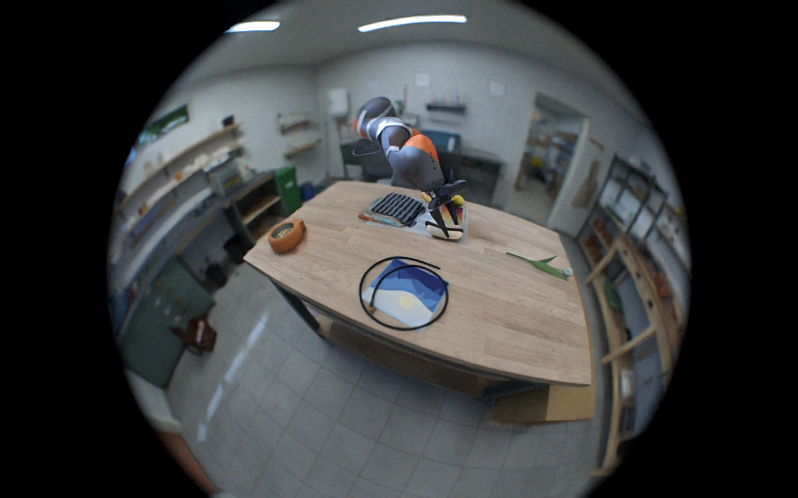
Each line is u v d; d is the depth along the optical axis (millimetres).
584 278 1658
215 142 1078
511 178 2197
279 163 2232
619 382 575
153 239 679
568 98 880
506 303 474
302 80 1654
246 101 1123
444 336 418
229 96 846
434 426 878
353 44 1122
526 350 374
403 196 813
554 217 2227
